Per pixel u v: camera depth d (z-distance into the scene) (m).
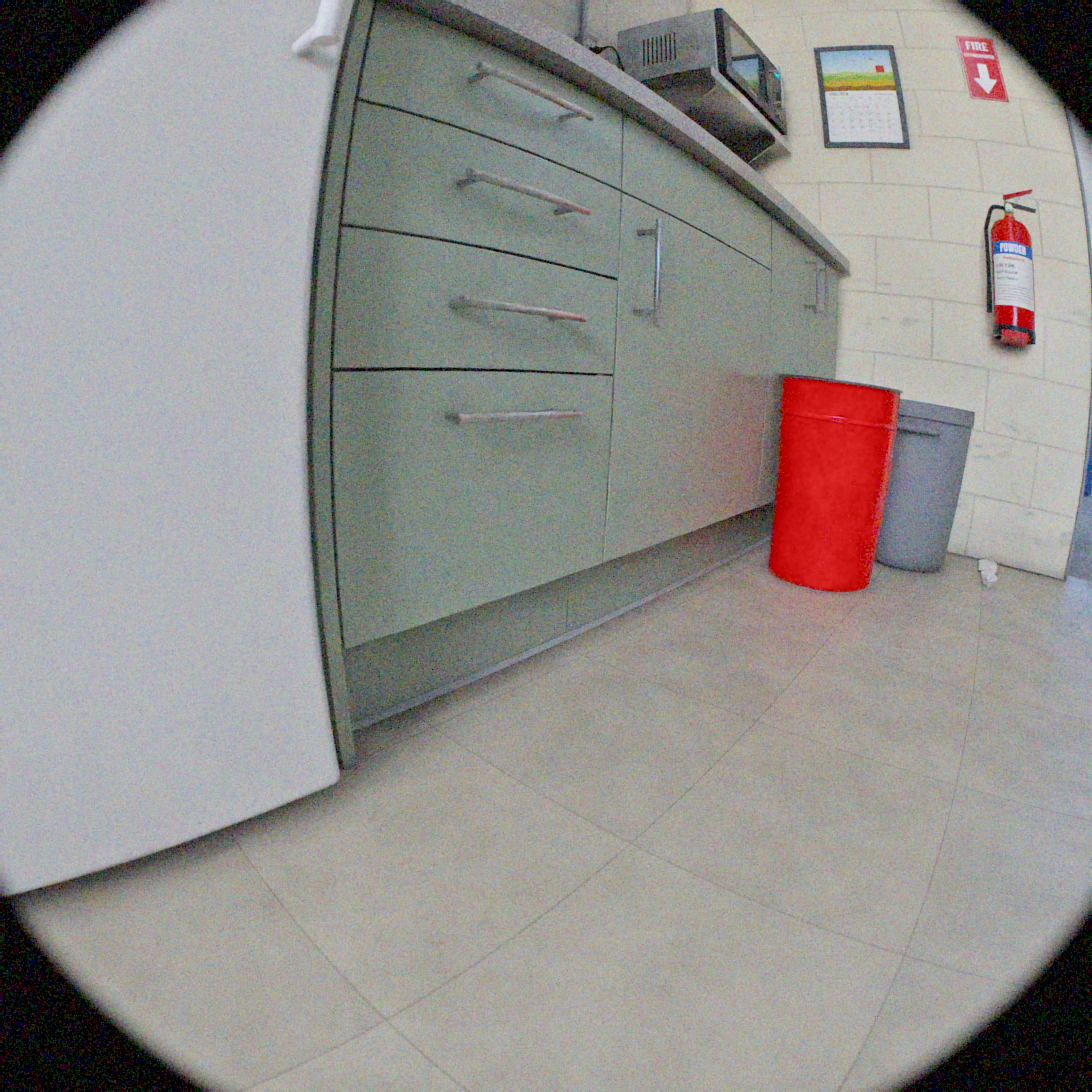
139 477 0.346
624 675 0.886
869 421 1.144
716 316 1.060
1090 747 0.564
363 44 0.429
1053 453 1.327
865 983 0.322
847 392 1.139
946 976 0.301
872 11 1.274
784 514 1.312
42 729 0.297
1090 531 2.116
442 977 0.358
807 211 1.726
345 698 0.605
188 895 0.382
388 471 0.597
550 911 0.441
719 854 0.510
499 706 0.785
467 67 0.529
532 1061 0.284
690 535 1.278
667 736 0.725
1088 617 1.052
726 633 1.043
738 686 0.852
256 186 0.356
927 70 1.245
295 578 0.465
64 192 0.242
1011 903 0.355
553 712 0.777
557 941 0.406
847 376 1.775
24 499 0.277
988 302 1.303
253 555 0.431
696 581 1.315
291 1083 0.229
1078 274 1.131
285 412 0.429
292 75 0.339
